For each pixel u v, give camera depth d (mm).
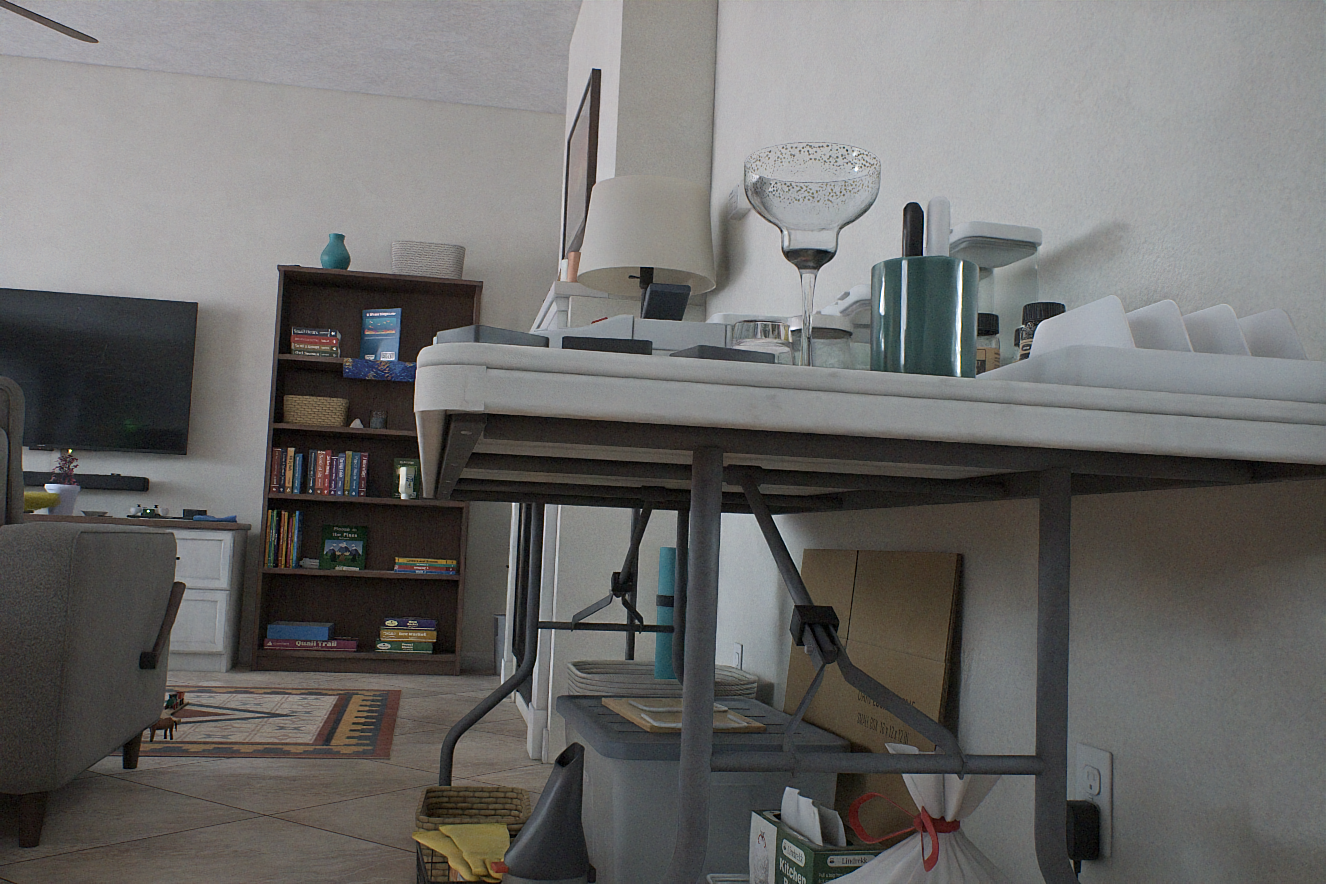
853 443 979
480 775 3170
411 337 5813
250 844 2374
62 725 2276
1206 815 1186
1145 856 1281
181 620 5150
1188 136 1280
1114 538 1374
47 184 5588
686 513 2501
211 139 5737
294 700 4391
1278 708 1096
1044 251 1573
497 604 5811
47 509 5137
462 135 5956
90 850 2280
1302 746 1063
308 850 2348
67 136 5620
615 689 2517
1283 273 1123
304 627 5355
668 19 3620
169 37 5318
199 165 5718
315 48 5369
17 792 2254
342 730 3767
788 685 2410
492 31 5109
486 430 928
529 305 5951
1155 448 872
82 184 5616
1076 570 1450
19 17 5175
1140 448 870
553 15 4928
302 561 5510
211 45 5386
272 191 5770
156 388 5513
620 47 3588
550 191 6015
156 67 5672
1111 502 1384
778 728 2056
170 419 5514
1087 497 1435
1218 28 1240
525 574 4591
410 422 5781
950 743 1004
